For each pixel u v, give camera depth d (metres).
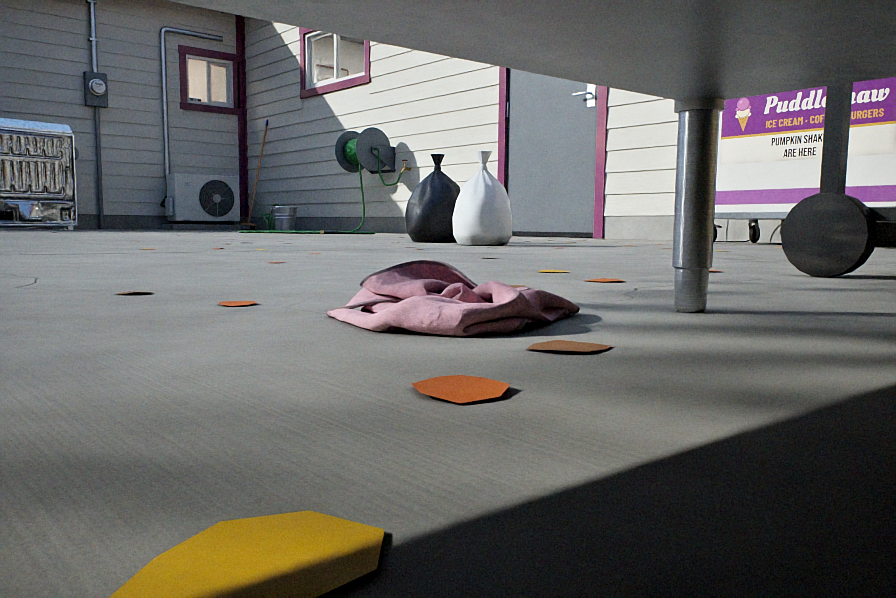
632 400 0.386
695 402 0.383
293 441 0.308
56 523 0.224
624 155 5.160
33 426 0.328
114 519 0.227
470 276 1.299
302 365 0.472
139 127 8.789
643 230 5.077
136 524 0.223
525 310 0.637
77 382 0.418
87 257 1.839
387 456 0.289
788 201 3.578
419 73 6.815
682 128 0.766
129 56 8.660
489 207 3.157
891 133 3.231
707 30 0.493
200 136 9.248
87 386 0.408
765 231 4.433
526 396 0.392
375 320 0.612
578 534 0.218
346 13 0.459
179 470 0.271
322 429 0.326
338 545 0.206
